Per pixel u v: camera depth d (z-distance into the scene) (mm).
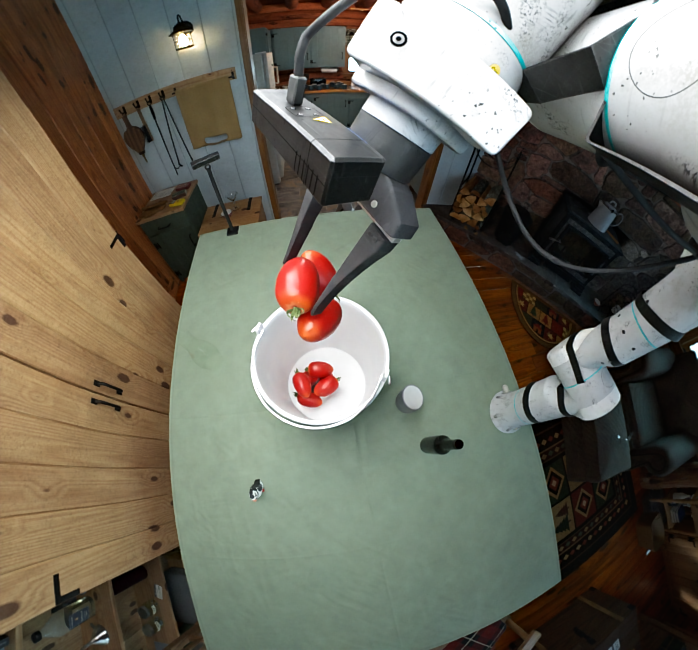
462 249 2379
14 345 233
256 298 905
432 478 639
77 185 393
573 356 402
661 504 1013
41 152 235
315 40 2259
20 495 162
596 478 1005
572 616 645
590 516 1128
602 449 1062
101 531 325
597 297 1944
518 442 687
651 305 225
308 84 3151
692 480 680
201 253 1015
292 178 2903
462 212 2070
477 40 60
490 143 92
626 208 1206
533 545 505
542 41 52
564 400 448
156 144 1172
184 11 483
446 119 94
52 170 287
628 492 1161
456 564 502
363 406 462
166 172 1408
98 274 542
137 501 515
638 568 756
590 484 1266
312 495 605
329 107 3281
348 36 2367
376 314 895
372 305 913
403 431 706
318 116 101
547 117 106
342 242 1064
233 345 809
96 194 887
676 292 176
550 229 1825
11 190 187
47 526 189
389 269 1001
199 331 826
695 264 140
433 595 452
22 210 228
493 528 552
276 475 625
